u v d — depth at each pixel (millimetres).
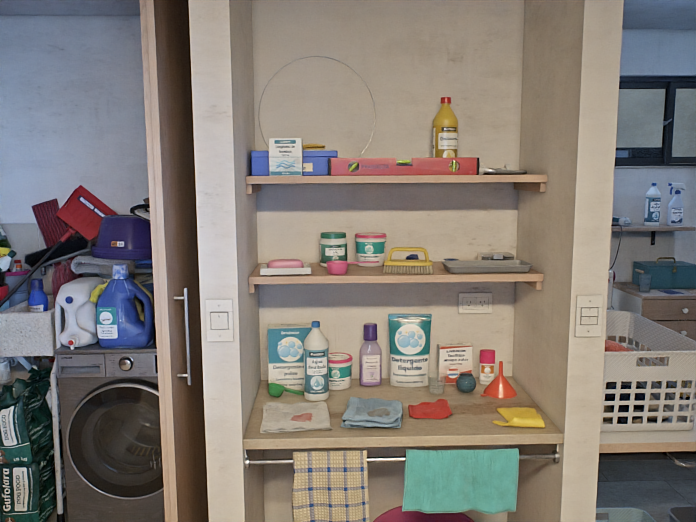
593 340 1769
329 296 2256
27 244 3328
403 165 1949
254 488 2055
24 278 3053
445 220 2230
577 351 1772
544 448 1977
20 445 2793
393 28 2132
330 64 2142
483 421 1902
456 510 1849
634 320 2409
